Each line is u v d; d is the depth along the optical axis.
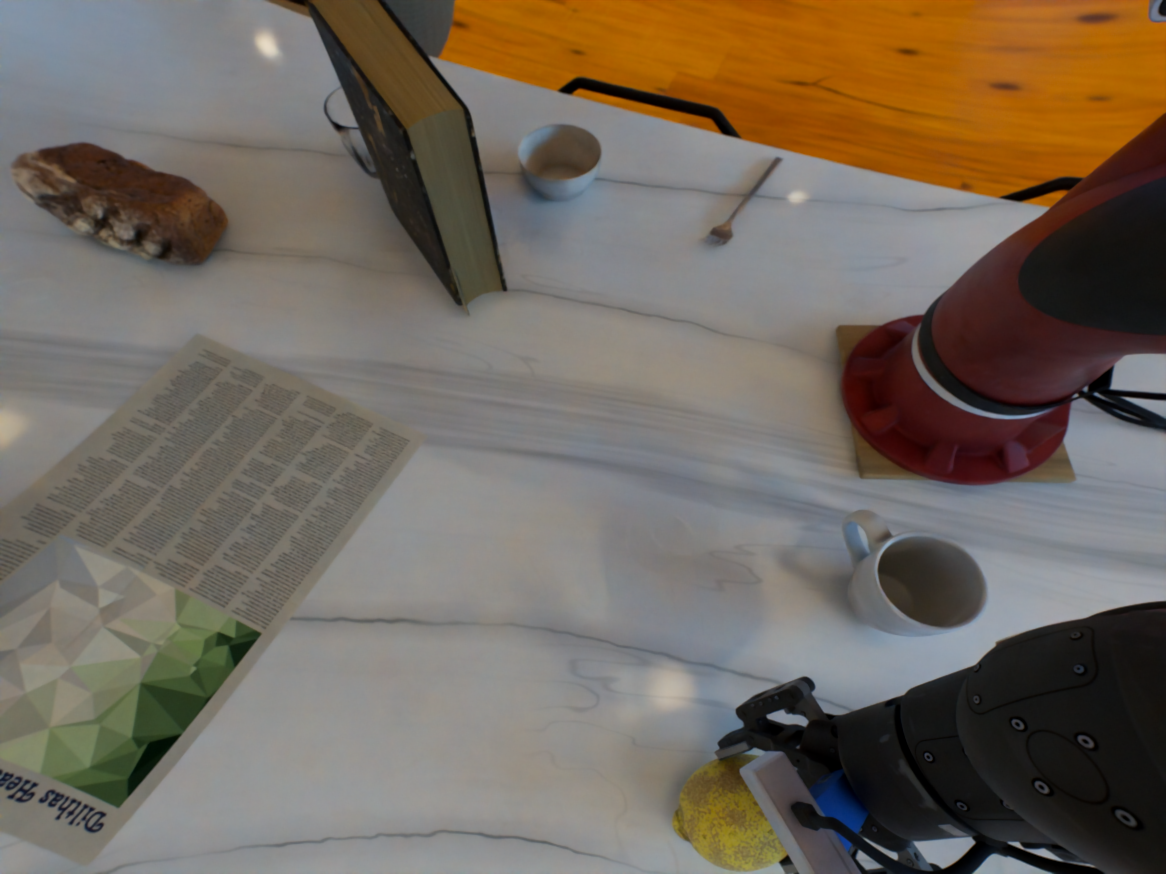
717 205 0.842
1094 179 0.463
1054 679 0.243
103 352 0.756
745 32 2.295
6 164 0.868
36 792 0.577
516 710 0.589
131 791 0.572
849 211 0.834
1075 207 0.443
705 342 0.754
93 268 0.806
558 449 0.698
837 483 0.677
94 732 0.591
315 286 0.794
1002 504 0.666
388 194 0.795
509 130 0.904
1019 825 0.369
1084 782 0.234
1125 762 0.224
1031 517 0.660
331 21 0.605
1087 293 0.412
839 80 2.187
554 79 2.214
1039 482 0.673
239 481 0.686
